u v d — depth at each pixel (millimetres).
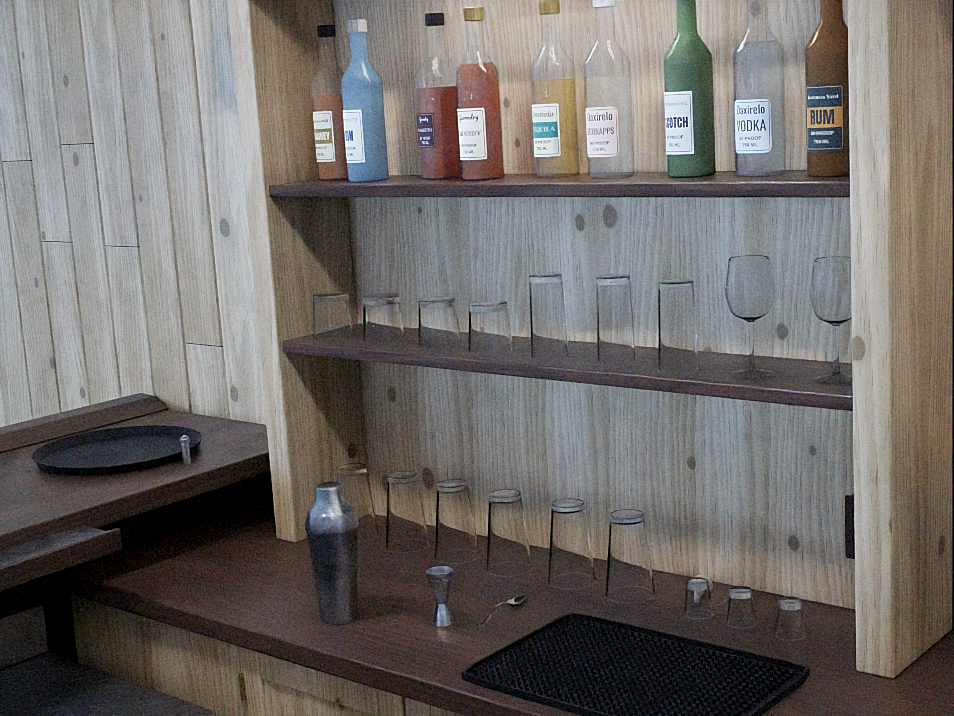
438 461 2898
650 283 2486
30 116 3646
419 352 2593
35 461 2954
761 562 2443
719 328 2413
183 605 2563
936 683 2047
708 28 2323
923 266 2043
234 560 2799
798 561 2396
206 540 2940
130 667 2721
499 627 2364
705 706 1998
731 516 2466
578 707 2016
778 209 2301
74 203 3590
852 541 2267
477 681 2137
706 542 2509
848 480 2308
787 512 2392
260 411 3267
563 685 2096
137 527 2968
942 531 2172
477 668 2195
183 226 3326
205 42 3159
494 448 2793
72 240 3632
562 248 2596
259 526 3014
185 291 3365
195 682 2592
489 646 2286
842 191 1991
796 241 2290
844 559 2339
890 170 1934
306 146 2828
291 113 2791
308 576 2677
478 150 2481
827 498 2339
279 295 2801
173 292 3396
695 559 2531
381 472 3012
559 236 2596
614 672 2148
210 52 3154
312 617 2464
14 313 3862
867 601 2070
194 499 3080
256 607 2530
